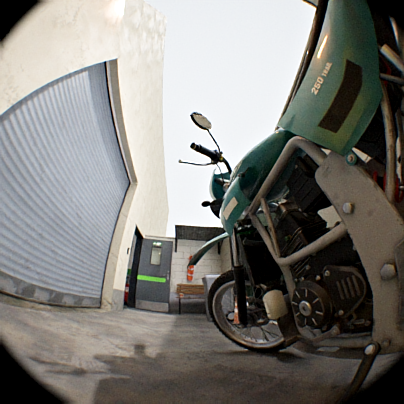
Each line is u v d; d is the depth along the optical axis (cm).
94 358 31.4
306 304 25.2
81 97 128.3
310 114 21.9
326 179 23.5
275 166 39.5
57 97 88.6
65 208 135.3
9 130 43.4
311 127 22.2
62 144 118.6
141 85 263.2
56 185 117.7
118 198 298.5
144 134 357.8
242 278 70.0
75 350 29.7
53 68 53.9
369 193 14.9
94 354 35.3
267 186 45.0
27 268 63.4
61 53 52.3
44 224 98.2
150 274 359.8
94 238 202.2
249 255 59.6
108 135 223.5
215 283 90.6
